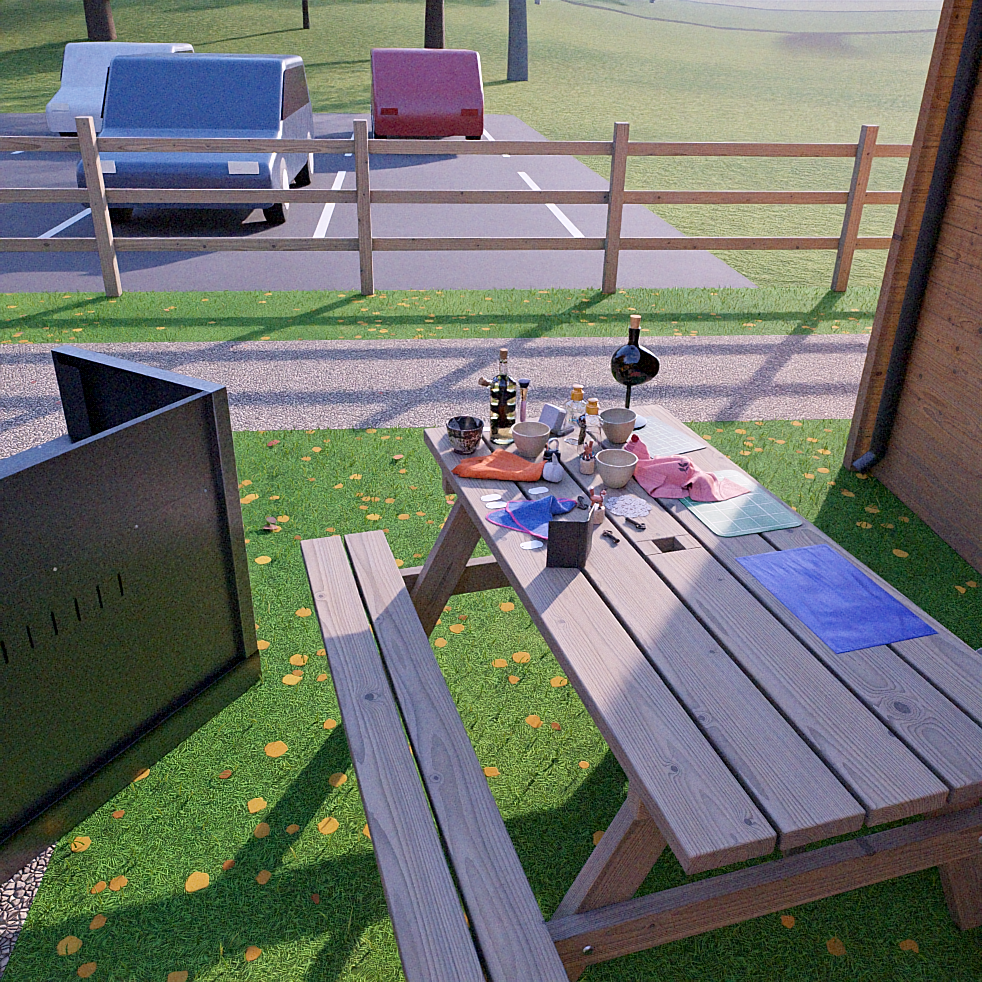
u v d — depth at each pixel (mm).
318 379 4920
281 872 2043
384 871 1525
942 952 1892
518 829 2165
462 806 1655
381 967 1840
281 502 3638
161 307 6131
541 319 6032
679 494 2121
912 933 1931
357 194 6179
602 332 5792
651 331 5830
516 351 5412
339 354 5305
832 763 1355
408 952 1391
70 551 1974
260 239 6342
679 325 5962
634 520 2023
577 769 2345
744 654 1590
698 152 6349
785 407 4668
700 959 1868
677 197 6478
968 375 3273
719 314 6215
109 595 2099
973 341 3239
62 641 2013
